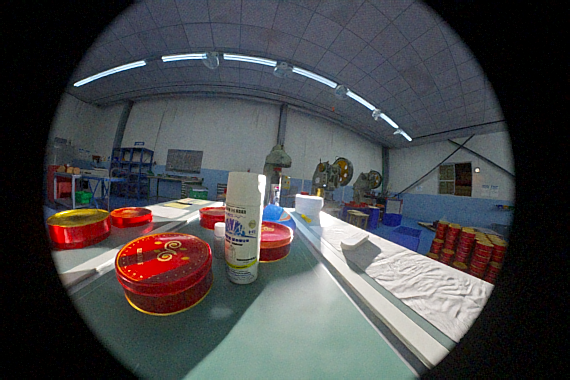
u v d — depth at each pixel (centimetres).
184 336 6.2
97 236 10.5
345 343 7.2
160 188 331.5
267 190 279.1
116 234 16.6
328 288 18.3
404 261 21.8
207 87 284.6
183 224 40.2
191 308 10.4
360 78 205.2
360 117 372.7
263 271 23.2
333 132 496.7
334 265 25.6
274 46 163.9
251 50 173.2
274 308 13.8
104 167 215.5
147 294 6.8
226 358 5.3
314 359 5.9
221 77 252.3
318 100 337.9
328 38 128.0
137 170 266.2
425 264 17.5
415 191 420.9
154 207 47.4
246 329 9.6
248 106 400.8
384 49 107.3
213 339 7.2
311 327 10.4
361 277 19.9
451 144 230.2
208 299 13.1
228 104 381.4
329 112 392.5
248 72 242.1
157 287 7.8
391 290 13.8
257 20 104.0
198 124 358.6
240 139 401.2
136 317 5.0
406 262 21.1
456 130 173.3
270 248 26.8
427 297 8.6
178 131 339.6
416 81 133.6
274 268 24.7
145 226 27.3
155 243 15.3
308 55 179.0
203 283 13.7
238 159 403.1
